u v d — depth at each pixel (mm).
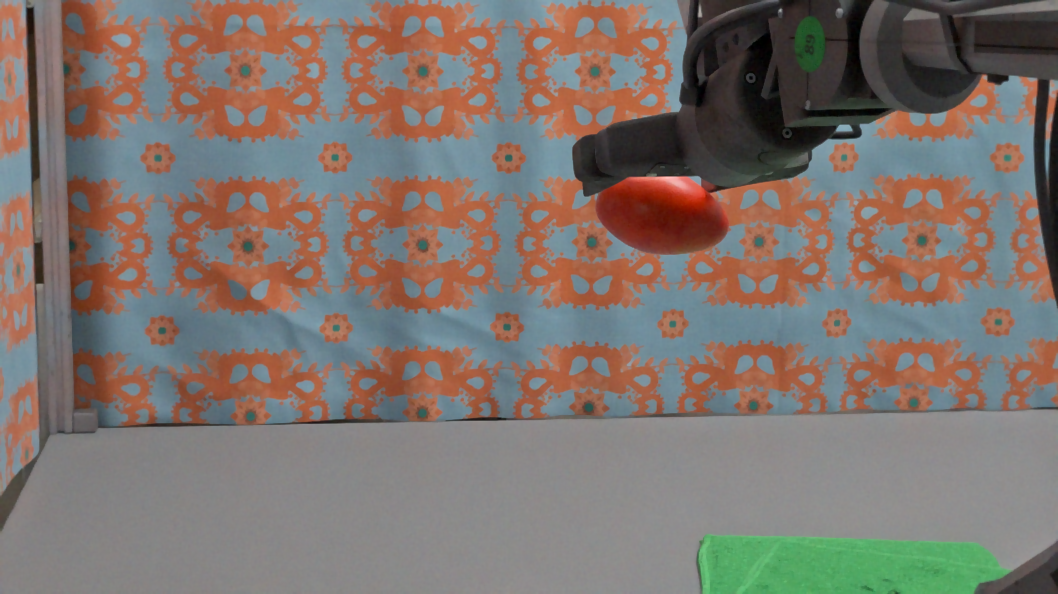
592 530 1370
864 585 1227
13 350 1487
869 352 1736
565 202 1673
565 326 1694
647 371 1707
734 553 1304
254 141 1618
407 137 1637
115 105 1601
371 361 1678
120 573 1263
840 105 787
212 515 1394
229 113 1613
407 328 1667
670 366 1713
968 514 1421
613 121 1659
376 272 1664
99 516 1388
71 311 1636
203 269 1638
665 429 1663
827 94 780
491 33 1636
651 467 1539
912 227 1713
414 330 1667
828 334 1719
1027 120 1702
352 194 1649
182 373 1656
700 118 888
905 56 748
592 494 1461
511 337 1683
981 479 1516
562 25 1642
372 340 1675
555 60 1645
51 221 1592
